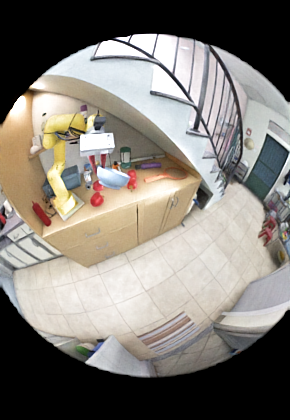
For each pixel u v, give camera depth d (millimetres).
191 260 1225
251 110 1305
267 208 2188
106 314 668
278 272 407
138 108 308
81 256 775
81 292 778
